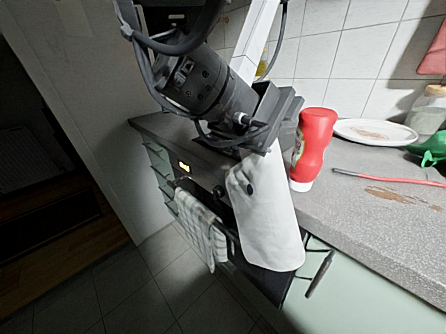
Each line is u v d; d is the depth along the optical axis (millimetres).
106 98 816
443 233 238
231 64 176
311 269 395
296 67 734
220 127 184
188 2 116
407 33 485
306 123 254
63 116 723
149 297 981
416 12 460
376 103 596
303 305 487
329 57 637
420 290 206
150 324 878
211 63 135
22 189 1946
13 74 1609
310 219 285
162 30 153
